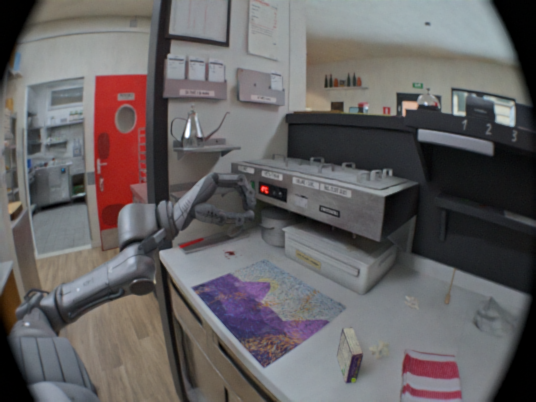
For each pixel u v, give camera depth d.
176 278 0.897
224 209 1.266
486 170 0.648
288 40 1.363
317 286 0.855
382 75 4.953
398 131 0.944
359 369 0.502
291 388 0.470
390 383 0.445
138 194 2.036
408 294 0.763
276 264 1.005
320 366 0.525
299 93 1.479
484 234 0.670
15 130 2.047
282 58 1.356
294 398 0.445
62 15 2.143
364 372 0.491
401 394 0.395
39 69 2.177
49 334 0.178
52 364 0.136
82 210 4.836
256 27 1.201
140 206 0.457
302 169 0.995
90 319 1.831
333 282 0.876
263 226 1.184
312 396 0.447
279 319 0.692
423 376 0.422
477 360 0.409
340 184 0.768
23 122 2.156
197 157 1.128
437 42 3.174
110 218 3.162
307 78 6.679
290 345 0.594
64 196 4.896
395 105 4.830
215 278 0.888
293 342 0.604
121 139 3.122
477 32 2.197
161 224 0.452
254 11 1.174
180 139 1.001
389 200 0.670
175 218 0.460
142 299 2.288
